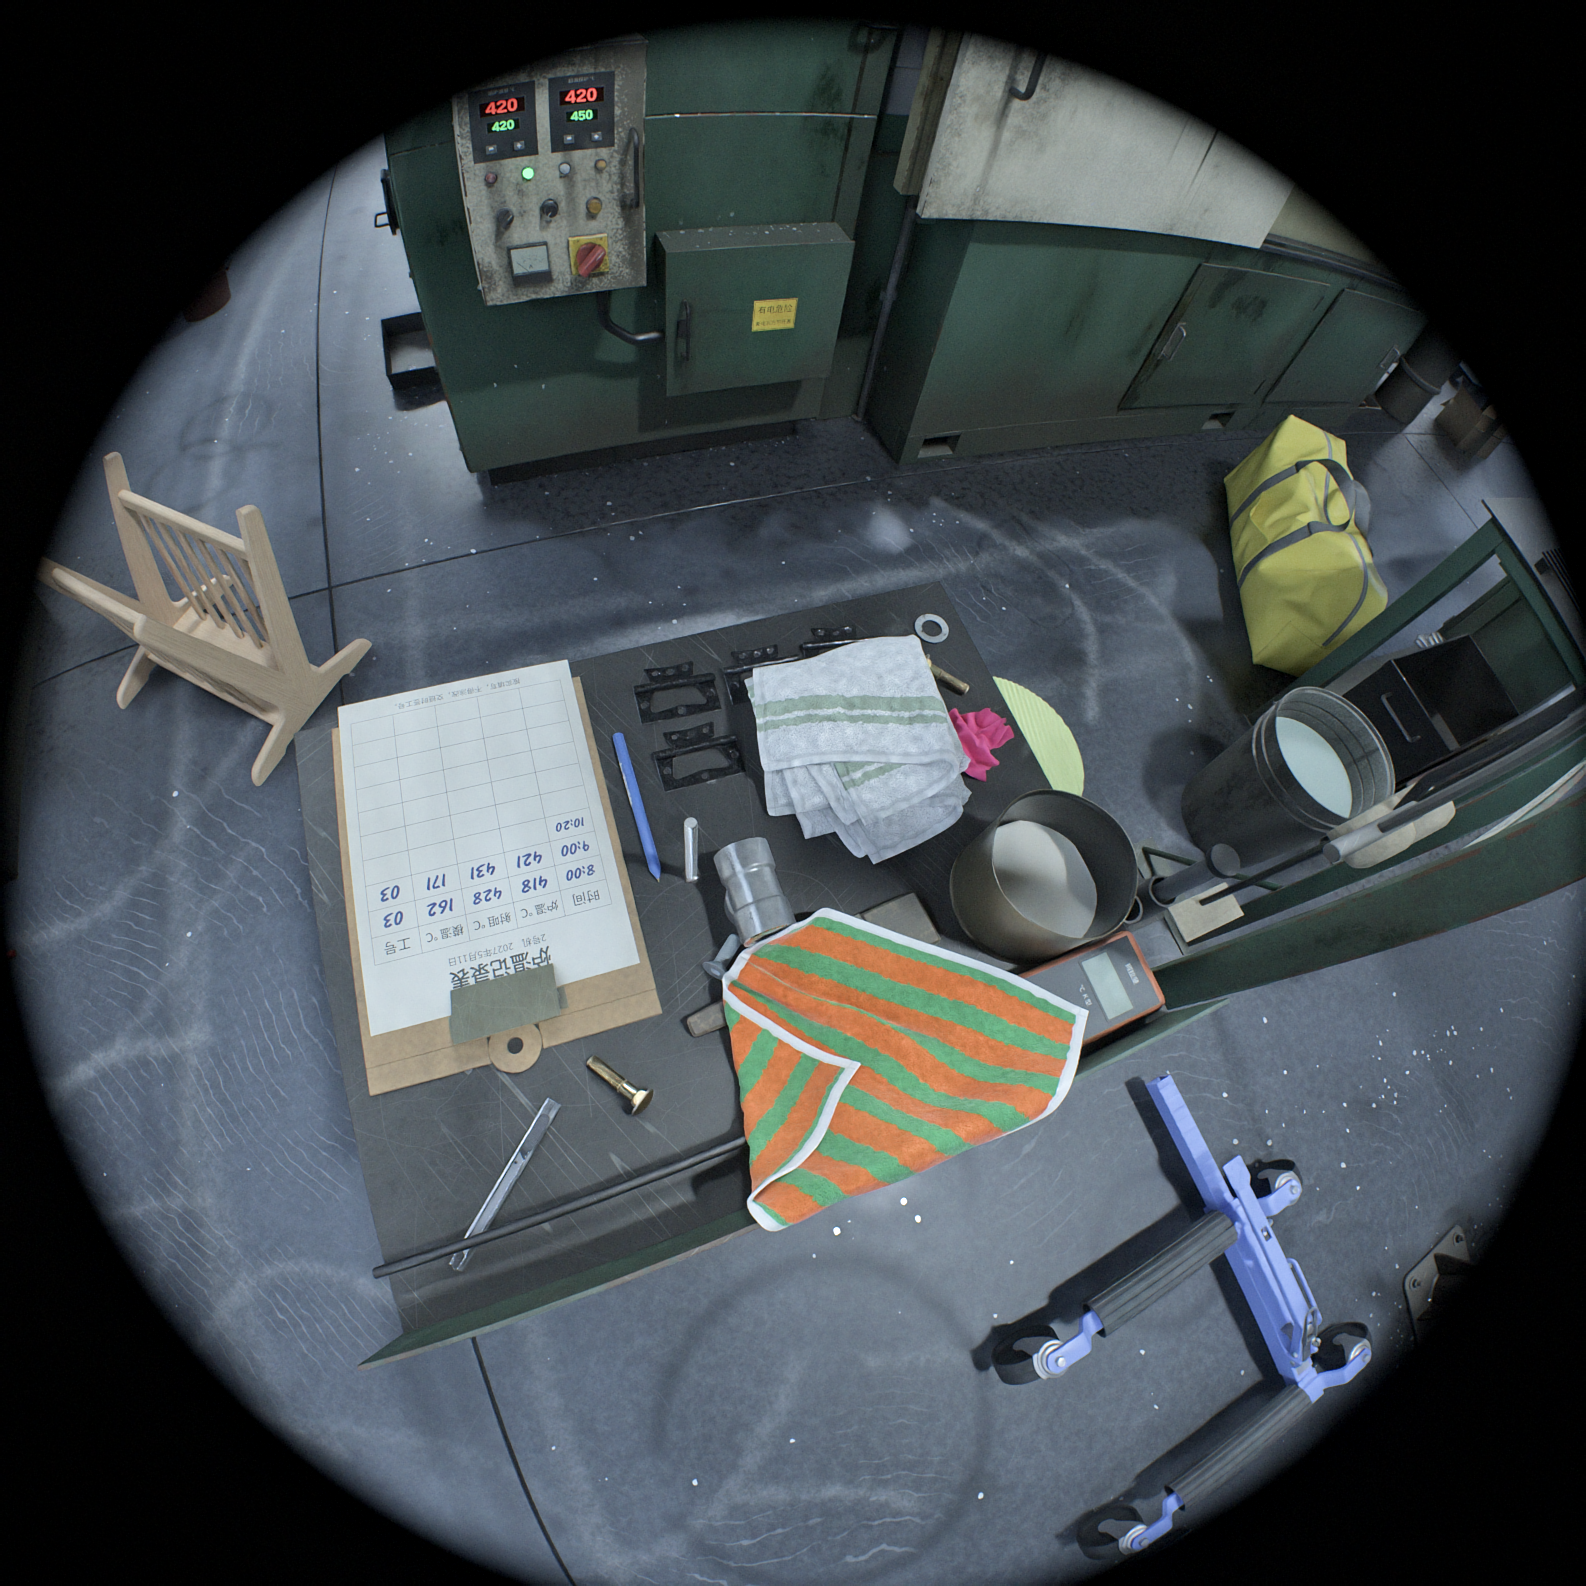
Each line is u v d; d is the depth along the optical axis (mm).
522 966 540
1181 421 2200
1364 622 1646
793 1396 1094
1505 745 458
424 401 1831
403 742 595
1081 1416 1130
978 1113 475
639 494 1792
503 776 597
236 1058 1159
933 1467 1072
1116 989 567
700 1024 535
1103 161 1231
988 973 561
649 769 623
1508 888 336
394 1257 452
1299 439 1866
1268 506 1883
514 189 976
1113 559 1956
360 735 592
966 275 1468
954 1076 519
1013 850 608
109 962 1175
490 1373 1040
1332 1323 1237
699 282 1313
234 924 1247
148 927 1214
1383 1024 1517
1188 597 1946
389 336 1923
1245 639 1920
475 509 1702
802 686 606
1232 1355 1198
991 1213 1253
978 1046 534
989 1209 1256
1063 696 1734
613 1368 1073
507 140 897
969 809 654
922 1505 1044
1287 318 1856
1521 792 796
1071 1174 1299
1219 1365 1188
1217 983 580
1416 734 1470
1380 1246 1311
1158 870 1576
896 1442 1083
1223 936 1543
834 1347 1133
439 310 1245
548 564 1666
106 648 1415
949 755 585
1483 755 477
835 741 594
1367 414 2619
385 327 1895
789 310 1439
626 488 1794
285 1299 1025
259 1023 1189
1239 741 1487
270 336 1880
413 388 1846
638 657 666
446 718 610
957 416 1870
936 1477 1066
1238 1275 1210
